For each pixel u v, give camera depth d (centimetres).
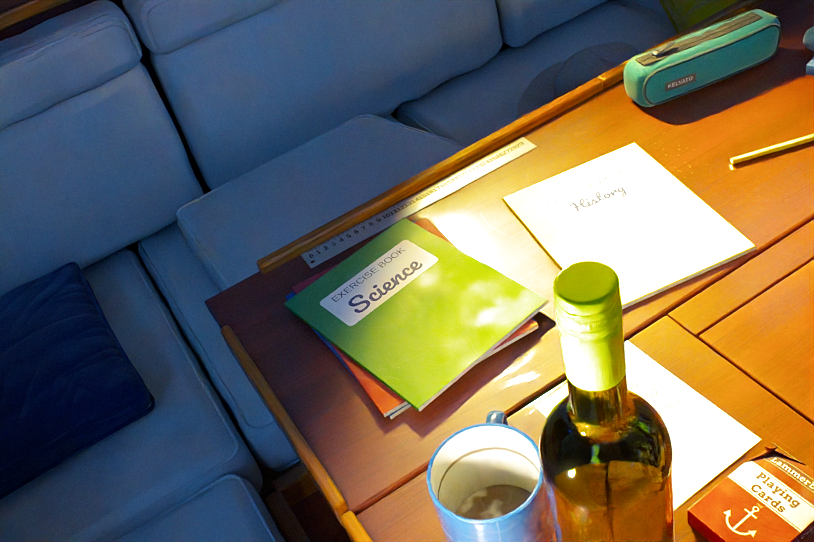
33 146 137.3
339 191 140.6
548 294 88.0
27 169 138.4
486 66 178.4
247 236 137.5
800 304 80.1
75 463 122.9
